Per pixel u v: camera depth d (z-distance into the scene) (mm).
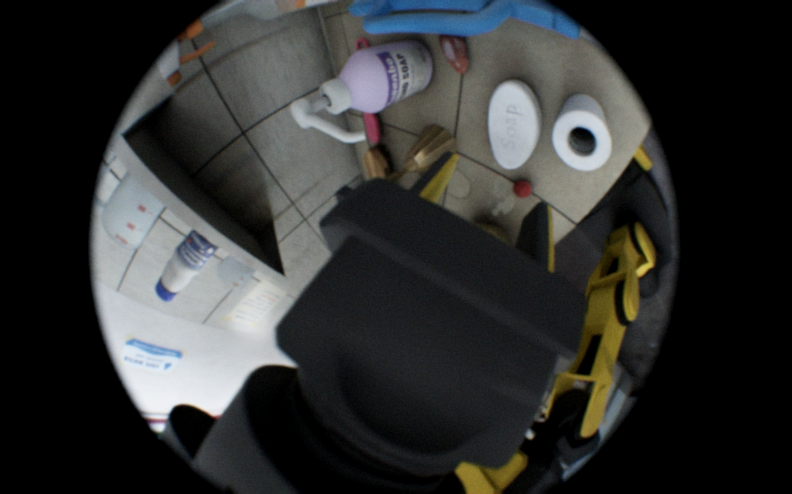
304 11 156
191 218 144
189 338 343
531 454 203
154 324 240
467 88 172
